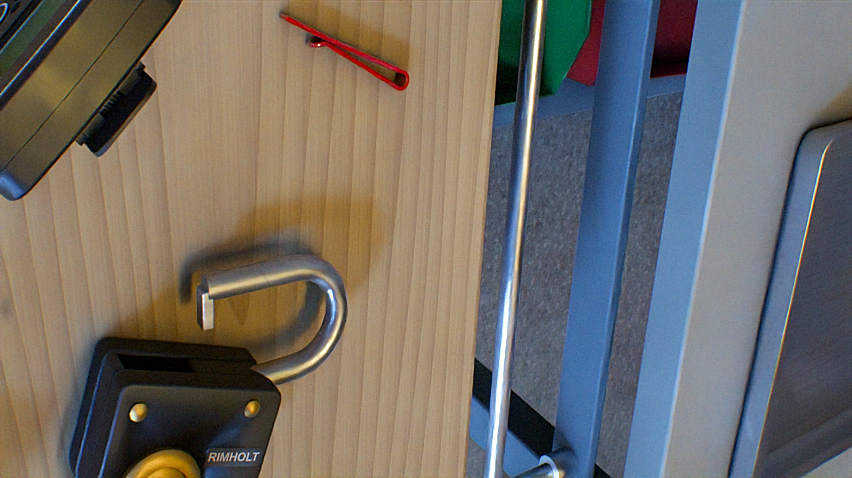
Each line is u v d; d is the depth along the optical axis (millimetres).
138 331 285
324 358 309
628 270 1982
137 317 283
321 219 311
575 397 670
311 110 294
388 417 362
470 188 346
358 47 296
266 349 316
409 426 371
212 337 301
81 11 178
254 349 313
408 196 330
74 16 178
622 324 2036
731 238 535
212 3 263
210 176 281
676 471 589
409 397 365
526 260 1780
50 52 177
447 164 335
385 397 357
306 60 287
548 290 1849
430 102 321
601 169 605
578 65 1351
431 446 383
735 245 540
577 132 1742
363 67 293
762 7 478
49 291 264
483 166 346
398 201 328
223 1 265
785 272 561
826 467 725
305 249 311
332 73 294
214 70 270
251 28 273
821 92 538
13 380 266
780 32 495
